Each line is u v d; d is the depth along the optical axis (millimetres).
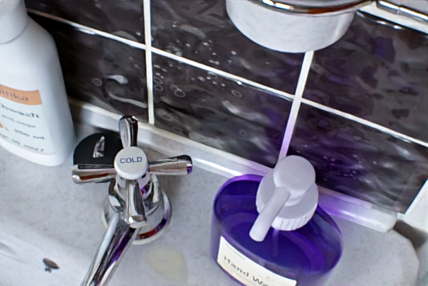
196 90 505
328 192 551
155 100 537
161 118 555
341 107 460
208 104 514
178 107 532
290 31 291
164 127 565
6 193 563
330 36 300
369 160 498
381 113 449
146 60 501
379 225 553
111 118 581
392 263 547
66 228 552
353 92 443
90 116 584
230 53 456
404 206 533
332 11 263
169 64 491
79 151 571
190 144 567
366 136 476
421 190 510
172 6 436
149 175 500
